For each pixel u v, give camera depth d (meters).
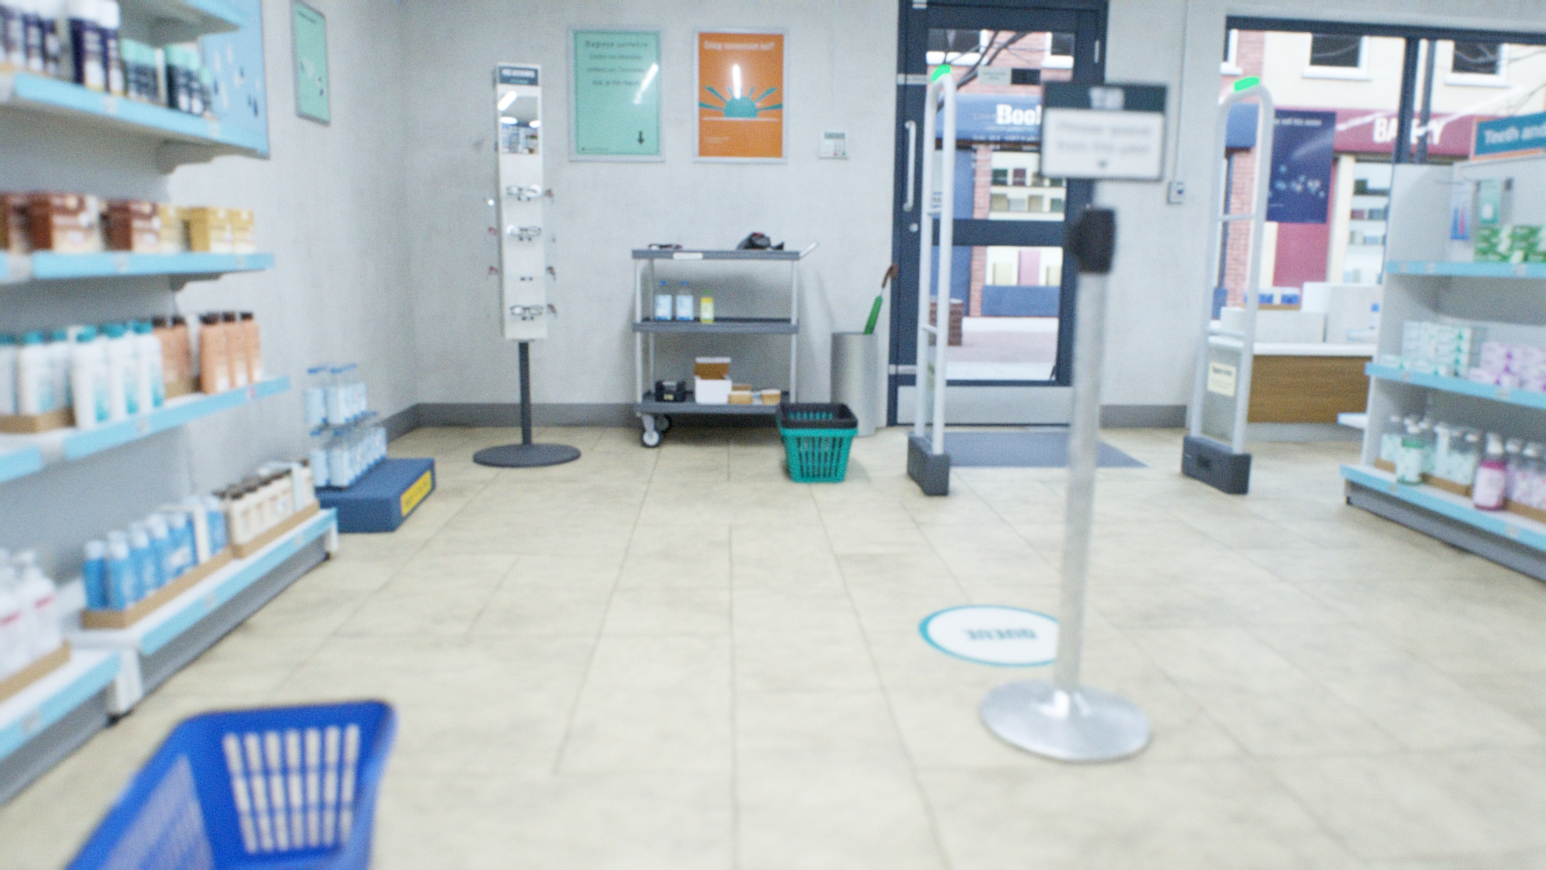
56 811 1.461
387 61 4.358
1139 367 5.010
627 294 4.804
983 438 4.689
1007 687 1.914
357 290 4.031
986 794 1.567
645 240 4.762
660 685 1.960
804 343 4.894
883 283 4.762
